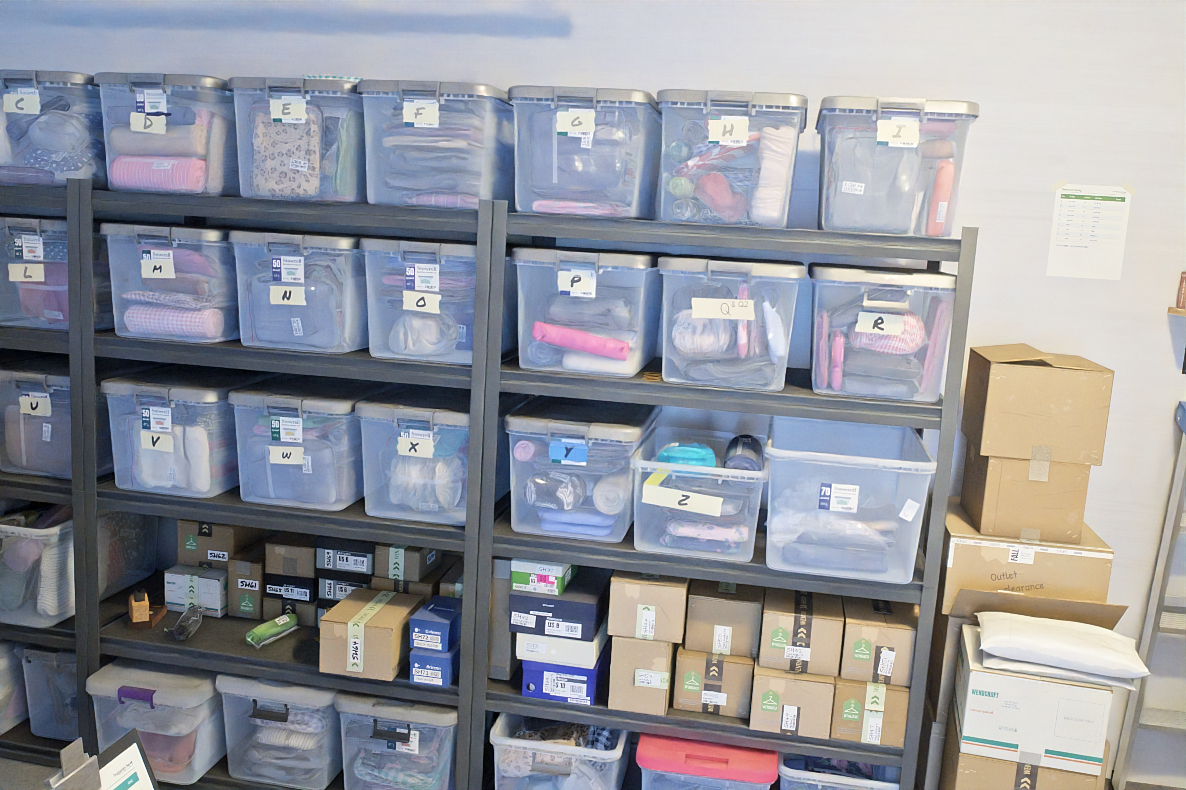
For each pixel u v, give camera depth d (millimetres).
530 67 3430
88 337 3043
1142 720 3222
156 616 3303
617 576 2887
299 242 2885
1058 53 3134
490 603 3029
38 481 3171
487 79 3462
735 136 2638
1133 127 3125
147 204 2953
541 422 2843
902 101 2537
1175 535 3112
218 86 2922
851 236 2625
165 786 3232
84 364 3058
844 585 2743
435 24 3468
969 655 2575
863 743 2794
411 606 3153
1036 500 2766
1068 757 2458
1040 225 3213
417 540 2948
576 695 2928
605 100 2698
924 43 3200
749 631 2906
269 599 3379
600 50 3381
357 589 3269
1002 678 2475
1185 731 3193
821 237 2641
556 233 2752
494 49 3444
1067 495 2750
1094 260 3198
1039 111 3167
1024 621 2581
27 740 3329
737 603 2901
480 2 3430
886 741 2784
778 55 3283
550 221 2762
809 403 2705
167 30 3643
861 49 3236
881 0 3205
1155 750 3373
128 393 3042
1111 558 2717
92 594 3165
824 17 3242
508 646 3038
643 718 2912
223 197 2907
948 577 2803
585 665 2906
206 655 3141
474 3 3434
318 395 3044
